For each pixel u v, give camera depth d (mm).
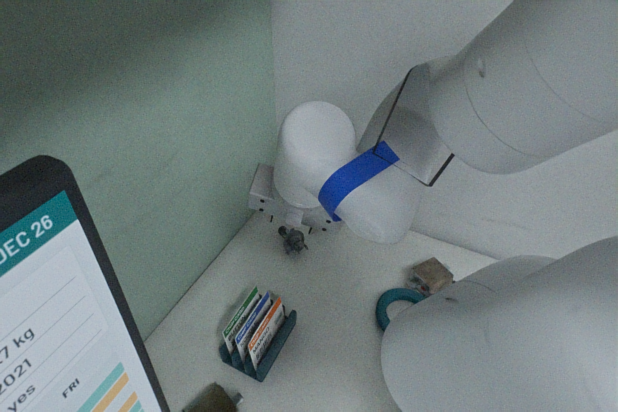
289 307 686
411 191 384
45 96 409
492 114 237
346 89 725
